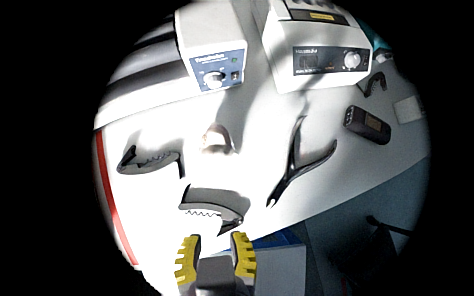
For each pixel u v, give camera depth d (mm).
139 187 231
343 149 307
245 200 261
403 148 344
